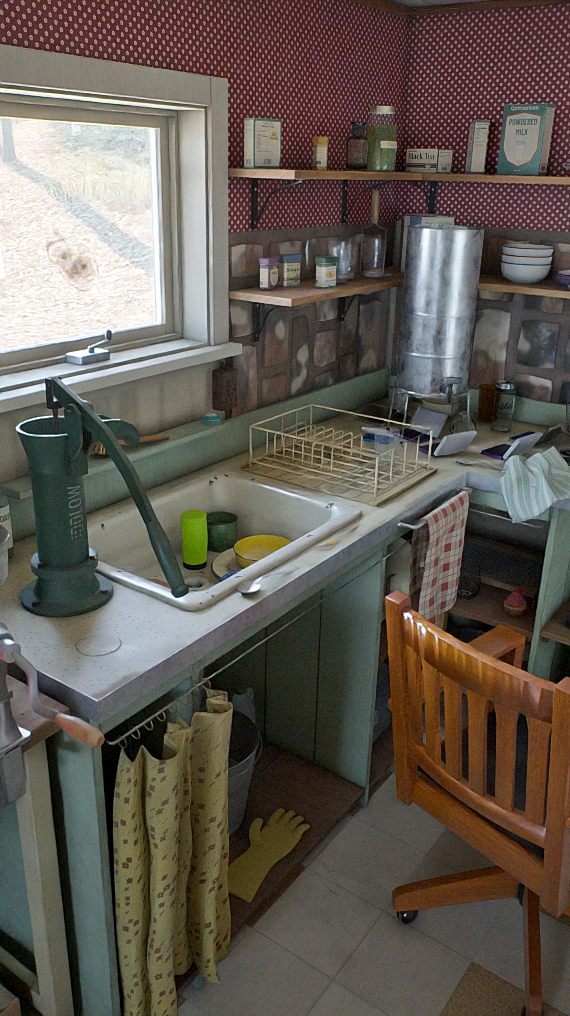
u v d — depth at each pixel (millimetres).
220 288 2169
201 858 1589
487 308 2746
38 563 1513
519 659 2075
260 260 2185
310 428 2472
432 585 2104
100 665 1368
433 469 2274
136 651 1410
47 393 1427
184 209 2114
